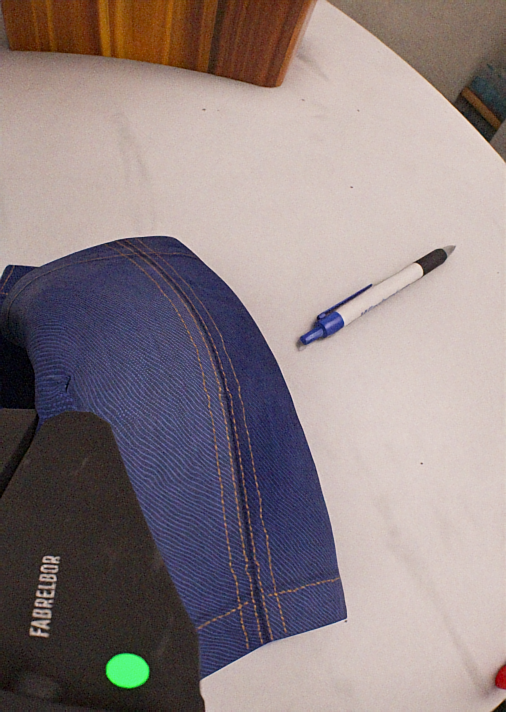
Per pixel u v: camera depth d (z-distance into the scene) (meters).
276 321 0.234
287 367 0.224
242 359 0.173
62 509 0.065
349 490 0.203
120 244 0.196
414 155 0.322
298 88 0.335
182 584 0.126
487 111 1.406
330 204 0.277
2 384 0.191
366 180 0.295
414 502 0.205
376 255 0.266
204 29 0.283
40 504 0.065
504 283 0.281
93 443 0.084
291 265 0.251
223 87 0.318
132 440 0.120
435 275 0.269
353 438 0.214
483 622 0.181
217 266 0.242
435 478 0.212
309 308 0.241
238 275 0.242
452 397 0.234
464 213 0.304
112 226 0.242
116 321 0.135
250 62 0.306
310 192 0.279
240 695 0.154
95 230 0.239
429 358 0.241
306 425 0.213
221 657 0.125
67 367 0.102
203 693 0.152
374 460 0.211
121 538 0.061
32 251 0.227
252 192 0.270
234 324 0.185
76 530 0.061
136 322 0.142
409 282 0.251
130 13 0.275
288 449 0.171
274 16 0.261
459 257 0.281
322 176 0.288
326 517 0.172
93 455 0.081
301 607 0.148
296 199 0.274
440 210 0.298
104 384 0.114
